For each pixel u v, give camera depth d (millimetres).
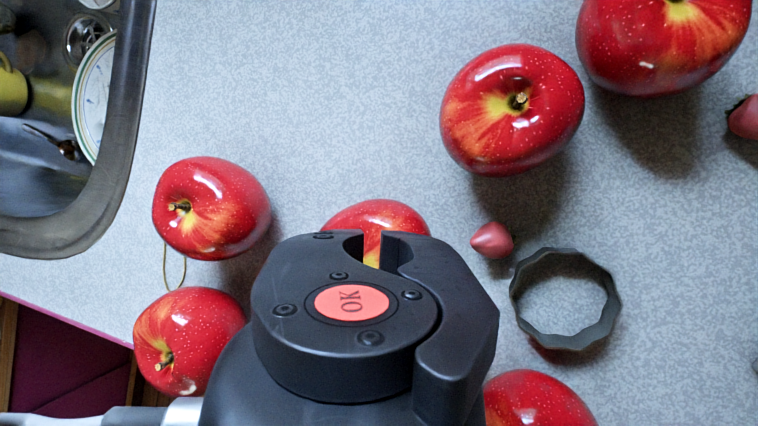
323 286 97
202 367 242
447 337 77
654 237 227
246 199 240
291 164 284
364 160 270
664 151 223
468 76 186
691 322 225
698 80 174
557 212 240
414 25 255
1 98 509
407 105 260
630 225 230
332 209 278
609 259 234
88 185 332
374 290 96
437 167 257
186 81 303
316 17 272
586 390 242
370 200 225
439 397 66
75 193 468
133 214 324
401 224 203
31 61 533
